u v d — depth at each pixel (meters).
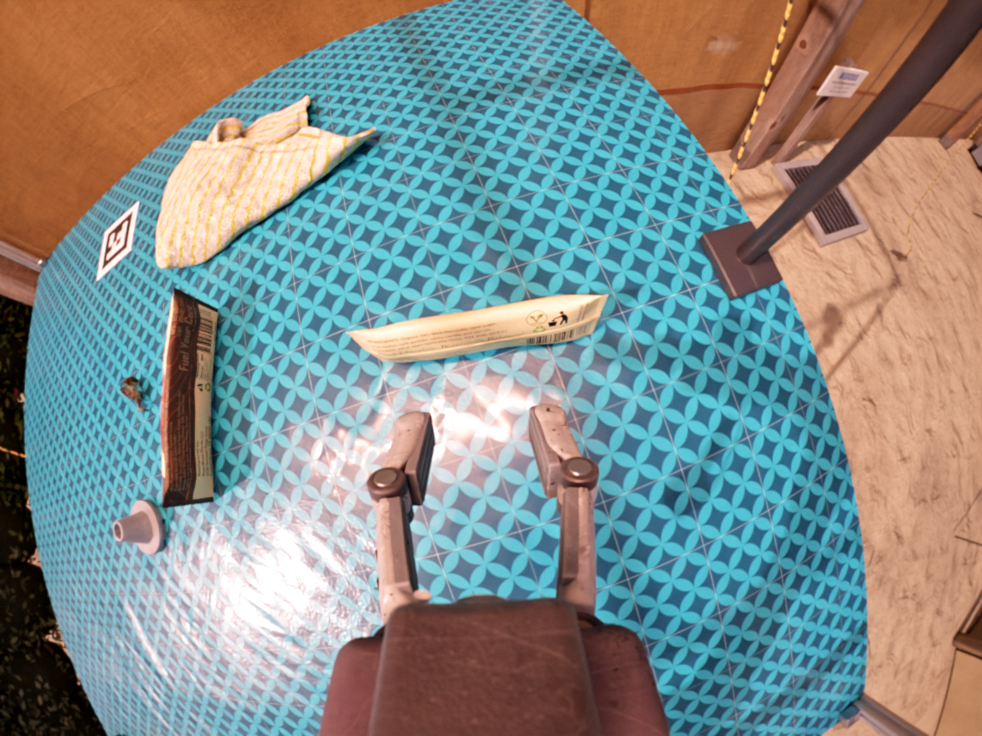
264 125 0.345
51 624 0.798
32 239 0.451
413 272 0.292
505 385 0.266
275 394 0.285
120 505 0.283
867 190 1.092
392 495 0.099
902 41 0.458
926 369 0.911
